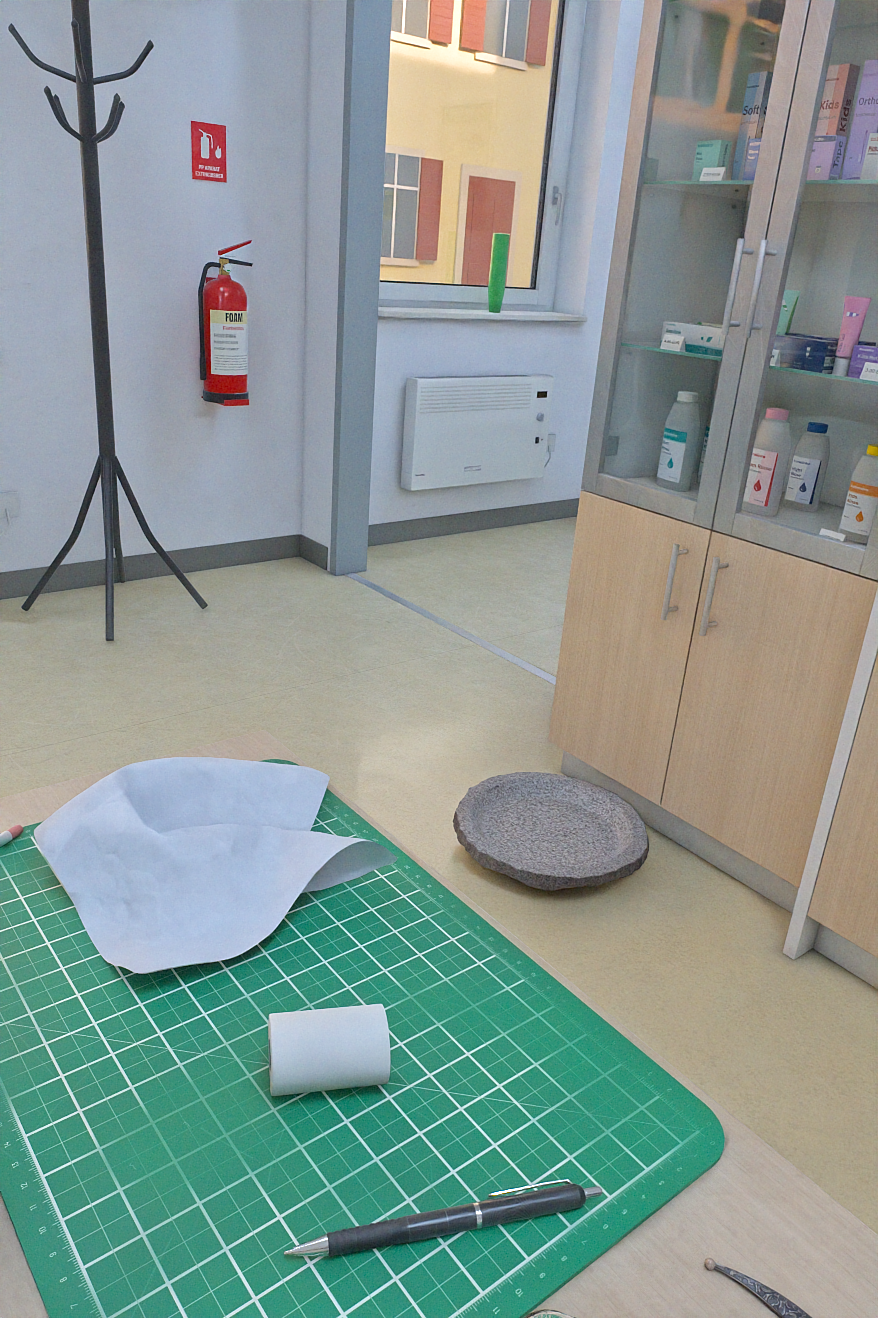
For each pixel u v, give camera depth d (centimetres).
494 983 56.1
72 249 291.5
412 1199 43.0
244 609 321.3
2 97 267.3
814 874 168.6
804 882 170.6
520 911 183.2
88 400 309.8
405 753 237.4
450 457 396.6
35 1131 44.8
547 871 182.3
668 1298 40.0
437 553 396.2
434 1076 49.5
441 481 398.0
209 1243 40.4
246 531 361.6
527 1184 44.1
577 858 192.4
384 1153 45.0
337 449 343.0
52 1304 37.7
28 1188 42.2
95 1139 44.7
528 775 215.6
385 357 372.5
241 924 58.3
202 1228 41.0
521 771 233.1
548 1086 49.4
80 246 292.6
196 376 329.0
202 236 313.9
